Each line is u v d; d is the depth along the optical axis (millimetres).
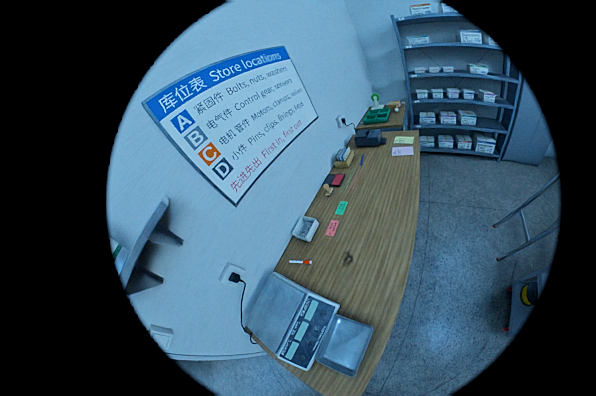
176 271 300
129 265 106
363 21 1073
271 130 593
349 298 493
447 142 1744
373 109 1599
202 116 333
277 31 453
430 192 1628
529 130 804
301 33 583
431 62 1214
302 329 404
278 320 428
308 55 688
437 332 751
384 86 1802
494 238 967
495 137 1452
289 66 585
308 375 319
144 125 183
